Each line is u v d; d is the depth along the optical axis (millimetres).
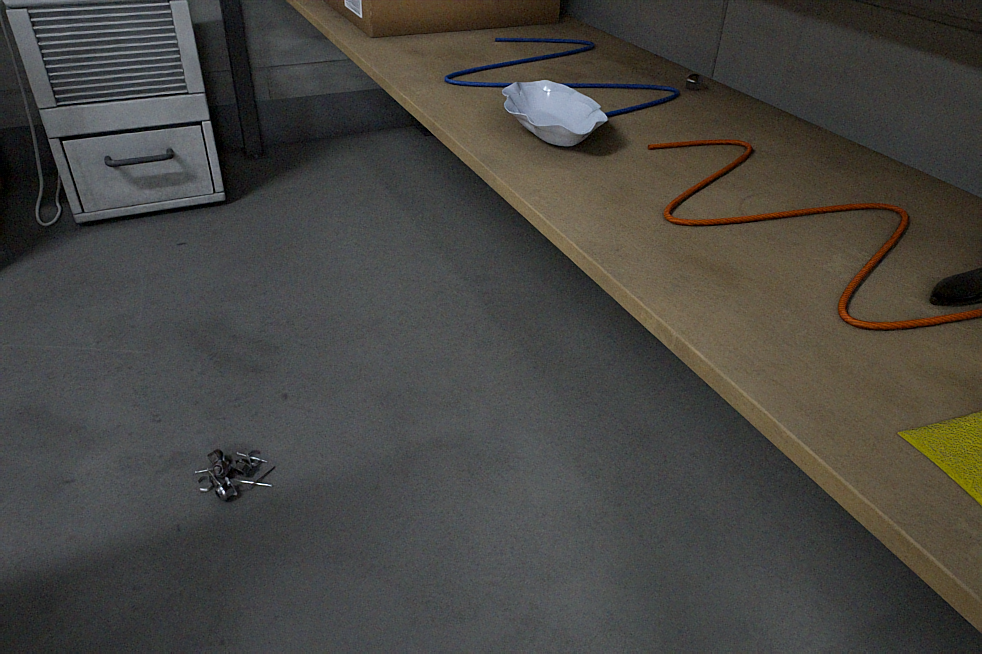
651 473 1045
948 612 877
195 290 1386
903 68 840
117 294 1365
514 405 1153
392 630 831
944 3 782
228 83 1855
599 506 991
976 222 724
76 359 1205
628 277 612
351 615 844
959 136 800
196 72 1498
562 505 990
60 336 1254
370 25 1195
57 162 1475
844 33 898
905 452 453
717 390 519
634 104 980
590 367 1239
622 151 841
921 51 816
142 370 1188
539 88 930
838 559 935
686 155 839
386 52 1140
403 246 1555
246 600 855
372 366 1219
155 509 958
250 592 864
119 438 1061
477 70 1072
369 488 1002
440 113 922
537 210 708
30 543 908
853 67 897
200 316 1318
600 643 827
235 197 1715
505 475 1031
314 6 1376
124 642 807
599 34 1284
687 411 1157
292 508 968
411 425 1107
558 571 904
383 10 1190
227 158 1898
